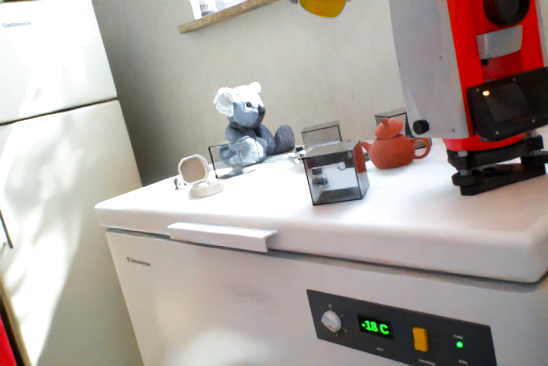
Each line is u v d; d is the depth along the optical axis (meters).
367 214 0.739
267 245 0.856
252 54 1.768
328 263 0.778
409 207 0.728
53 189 1.840
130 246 1.214
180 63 2.061
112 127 1.981
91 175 1.927
